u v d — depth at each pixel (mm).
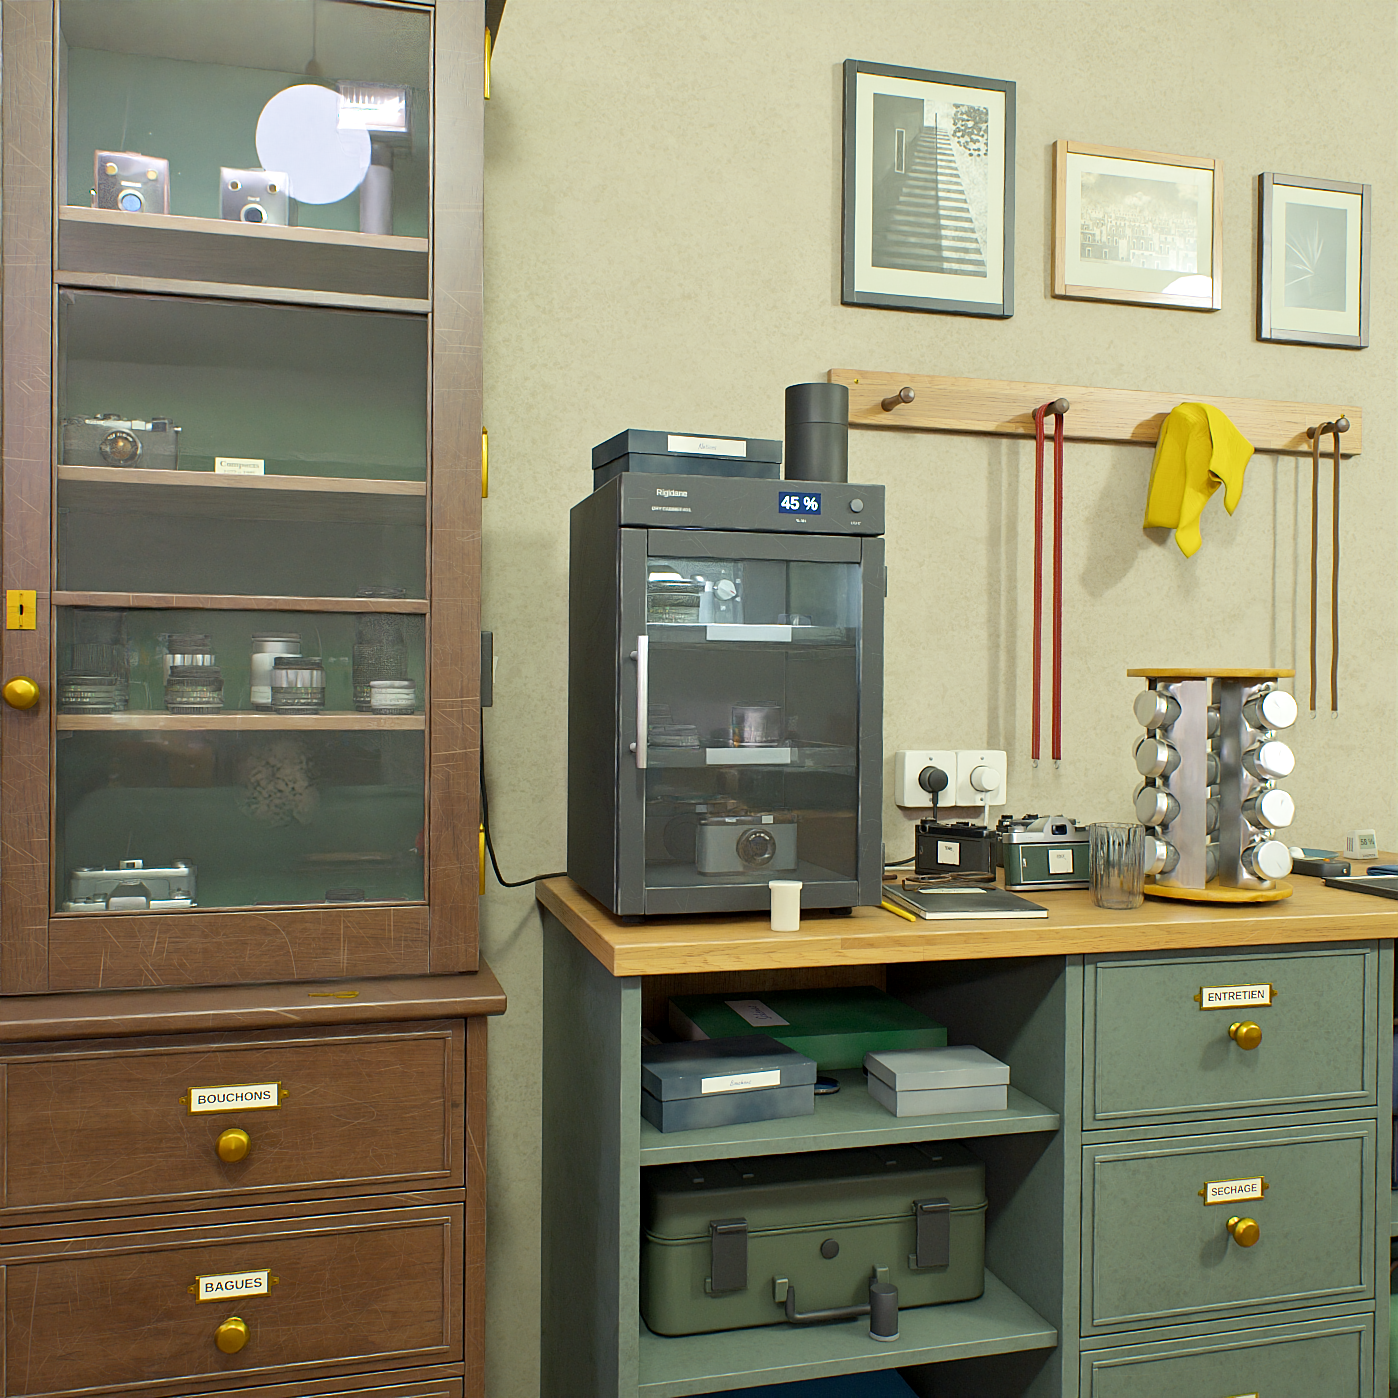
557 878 1890
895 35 2067
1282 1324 1649
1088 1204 1575
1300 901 1736
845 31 2046
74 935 1424
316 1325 1416
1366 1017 1671
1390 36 2305
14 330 1403
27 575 1408
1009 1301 1651
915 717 2086
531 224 1924
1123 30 2170
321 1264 1417
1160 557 2197
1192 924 1585
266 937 1474
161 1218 1375
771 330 2020
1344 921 1641
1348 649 2294
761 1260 1571
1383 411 2308
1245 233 2233
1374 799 2311
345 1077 1421
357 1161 1426
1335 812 2290
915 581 2084
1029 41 2127
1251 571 2242
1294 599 2265
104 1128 1360
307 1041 1408
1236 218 2228
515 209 1918
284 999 1415
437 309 1516
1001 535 2122
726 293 2001
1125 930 1562
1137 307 2182
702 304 1991
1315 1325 1659
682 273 1983
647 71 1966
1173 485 2124
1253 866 1673
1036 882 1796
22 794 1409
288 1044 1403
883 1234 1610
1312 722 2276
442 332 1517
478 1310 1460
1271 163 2245
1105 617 2172
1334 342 2262
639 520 1494
